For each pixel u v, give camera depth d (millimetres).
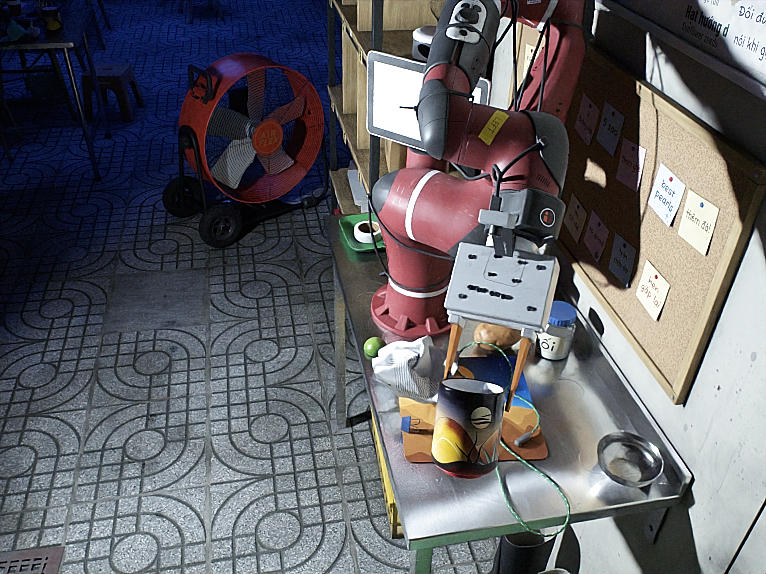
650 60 1152
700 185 1038
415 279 1443
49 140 4098
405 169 1295
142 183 3696
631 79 1183
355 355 2635
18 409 2368
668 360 1165
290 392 2467
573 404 1339
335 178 2848
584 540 1587
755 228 949
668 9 1073
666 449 1192
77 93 3431
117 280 2984
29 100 4588
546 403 1339
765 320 948
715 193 1006
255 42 5708
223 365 2571
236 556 1943
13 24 3211
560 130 912
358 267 1696
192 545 1967
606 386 1381
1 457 2200
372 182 1985
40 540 1966
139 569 1903
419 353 1376
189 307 2846
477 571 1924
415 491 1165
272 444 2273
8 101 4566
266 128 3153
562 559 1724
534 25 1187
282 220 3423
